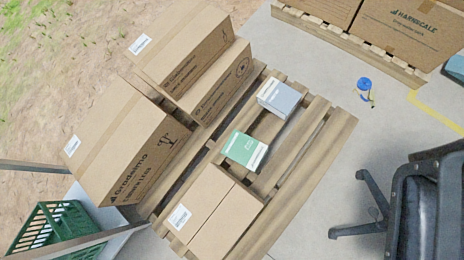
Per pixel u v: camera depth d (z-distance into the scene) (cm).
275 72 105.9
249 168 87.0
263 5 138.0
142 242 111.5
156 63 72.6
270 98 93.2
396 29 85.7
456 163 34.4
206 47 75.7
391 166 96.1
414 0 69.7
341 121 92.8
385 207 83.5
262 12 136.4
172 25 76.3
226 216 76.1
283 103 91.4
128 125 79.9
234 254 87.2
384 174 95.9
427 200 46.4
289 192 89.7
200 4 76.4
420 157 47.2
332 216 96.3
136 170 82.5
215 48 80.4
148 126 77.8
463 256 42.6
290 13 119.2
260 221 88.9
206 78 85.1
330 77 114.7
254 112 102.5
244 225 74.0
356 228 85.0
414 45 85.5
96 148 80.5
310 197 100.8
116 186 76.7
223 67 84.9
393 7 78.2
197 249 74.8
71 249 60.3
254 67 109.0
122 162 76.2
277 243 98.2
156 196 101.3
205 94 83.4
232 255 87.3
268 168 94.2
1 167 65.8
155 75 71.2
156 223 97.7
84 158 80.6
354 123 91.4
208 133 104.4
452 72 94.8
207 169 82.2
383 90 106.5
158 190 101.9
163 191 101.3
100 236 74.0
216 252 73.3
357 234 84.2
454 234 31.8
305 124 95.9
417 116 99.1
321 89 114.0
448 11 63.8
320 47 120.8
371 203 93.9
